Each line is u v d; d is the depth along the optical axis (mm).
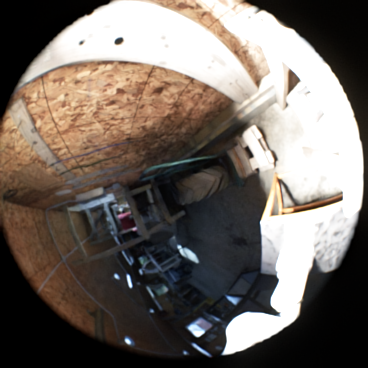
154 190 2008
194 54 196
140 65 223
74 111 237
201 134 1004
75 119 273
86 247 1624
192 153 1289
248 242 1126
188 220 2208
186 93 456
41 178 326
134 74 251
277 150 692
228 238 1421
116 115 407
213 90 478
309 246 110
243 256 1212
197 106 599
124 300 1275
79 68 106
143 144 806
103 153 634
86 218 2613
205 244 1949
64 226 1123
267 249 280
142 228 1658
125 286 2155
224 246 1523
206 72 289
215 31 111
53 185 497
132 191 1854
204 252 2060
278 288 87
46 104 105
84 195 1078
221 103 631
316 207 377
